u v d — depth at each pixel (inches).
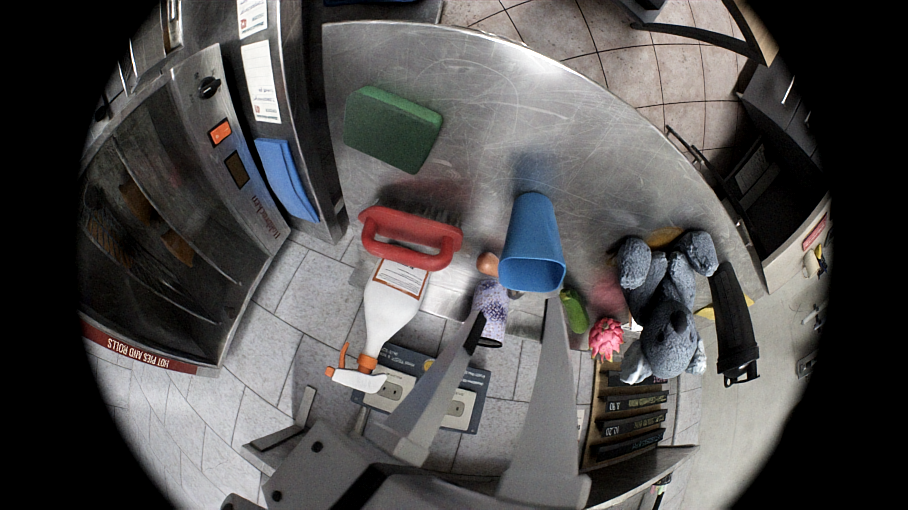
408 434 2.83
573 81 5.07
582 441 14.10
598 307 16.43
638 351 8.02
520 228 7.87
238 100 7.25
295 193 13.13
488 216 11.37
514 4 19.19
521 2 18.57
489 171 9.10
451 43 5.11
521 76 5.54
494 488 10.07
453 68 5.85
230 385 10.24
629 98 24.93
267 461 4.74
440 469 11.78
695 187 5.54
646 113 25.28
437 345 18.02
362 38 5.13
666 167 5.77
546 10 18.51
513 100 6.32
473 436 13.97
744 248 5.45
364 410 12.70
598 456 11.65
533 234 7.50
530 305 19.01
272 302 16.04
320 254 19.98
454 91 6.57
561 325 3.63
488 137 7.80
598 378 17.94
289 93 7.33
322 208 15.25
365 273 19.33
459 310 19.40
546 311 4.26
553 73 5.10
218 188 8.14
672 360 5.78
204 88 3.76
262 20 3.48
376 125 7.06
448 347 4.81
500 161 8.55
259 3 2.62
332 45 5.31
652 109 24.01
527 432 2.10
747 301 8.02
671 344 6.04
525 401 16.37
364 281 18.90
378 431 2.98
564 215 9.83
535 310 19.70
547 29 21.31
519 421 15.19
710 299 10.58
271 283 16.93
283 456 6.11
